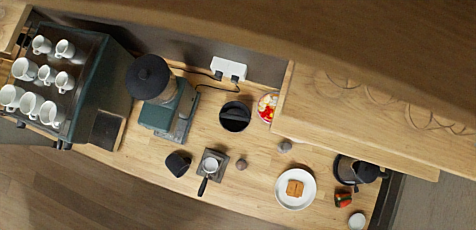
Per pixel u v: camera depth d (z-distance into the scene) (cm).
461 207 70.1
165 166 119.5
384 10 18.6
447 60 18.0
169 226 203.4
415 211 94.9
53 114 78.0
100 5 19.3
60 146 96.7
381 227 117.9
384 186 130.1
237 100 122.9
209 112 122.4
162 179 118.7
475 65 18.0
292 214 115.9
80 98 80.6
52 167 210.8
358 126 45.5
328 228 114.6
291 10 18.6
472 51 18.1
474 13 18.6
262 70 98.5
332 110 45.9
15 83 81.8
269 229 202.2
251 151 119.8
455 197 74.2
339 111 45.9
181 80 97.2
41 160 211.8
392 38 18.3
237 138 120.7
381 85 19.3
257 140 120.4
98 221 204.2
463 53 18.1
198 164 119.4
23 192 207.9
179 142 117.5
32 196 207.3
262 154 119.6
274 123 76.0
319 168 118.3
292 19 18.5
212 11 18.7
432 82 17.8
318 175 117.9
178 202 205.9
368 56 18.1
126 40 107.3
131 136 121.5
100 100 91.7
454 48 18.2
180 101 98.6
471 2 18.8
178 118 111.5
